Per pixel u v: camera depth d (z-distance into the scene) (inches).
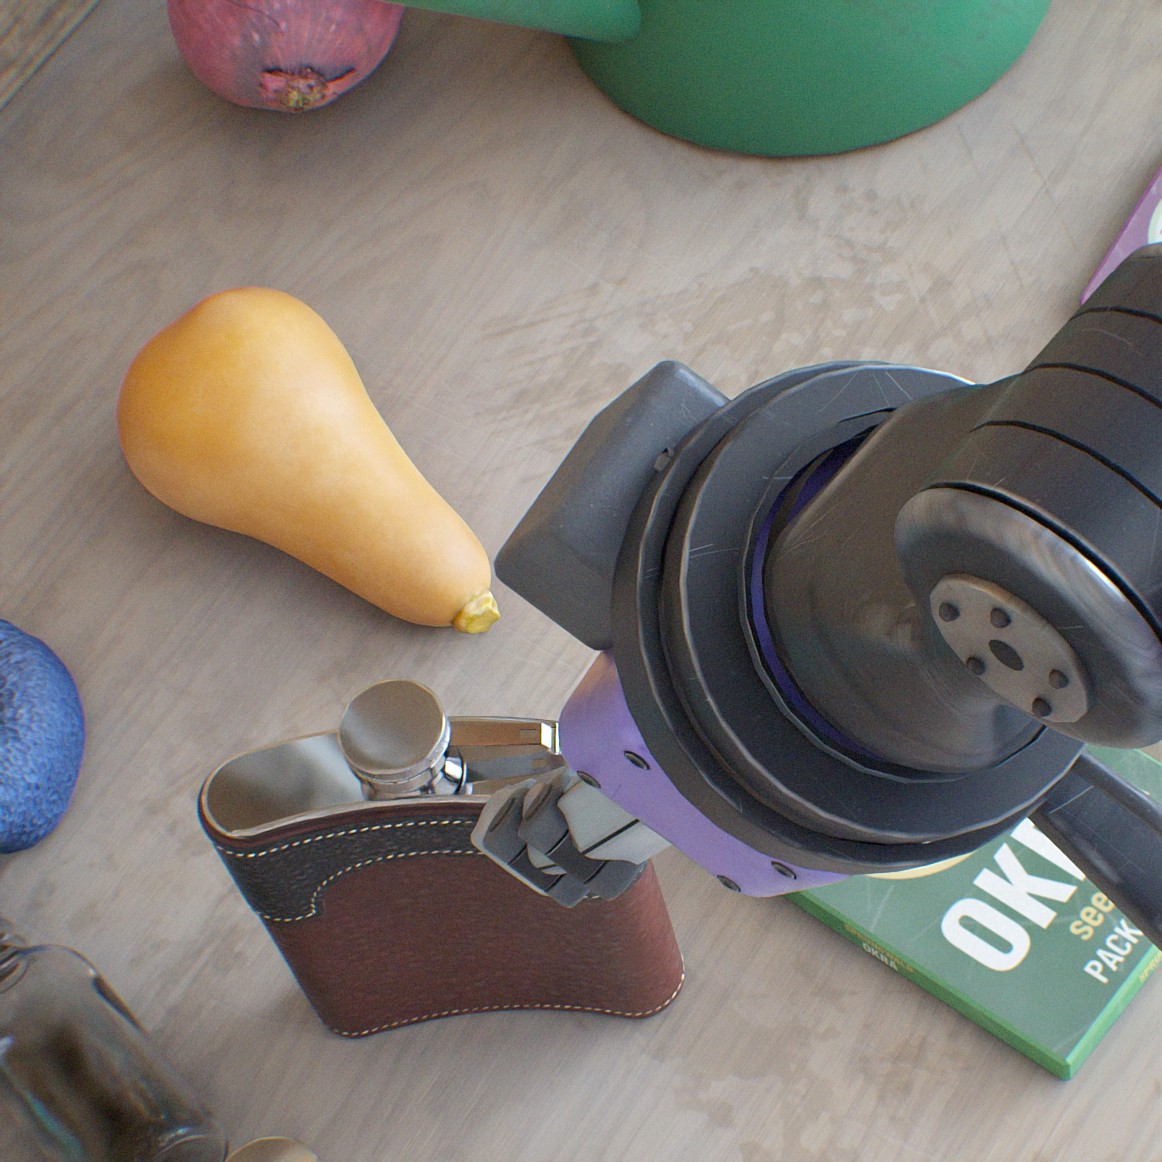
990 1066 27.46
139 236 34.08
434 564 29.80
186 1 33.01
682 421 15.46
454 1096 27.92
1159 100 33.37
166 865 29.61
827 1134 27.29
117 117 35.15
